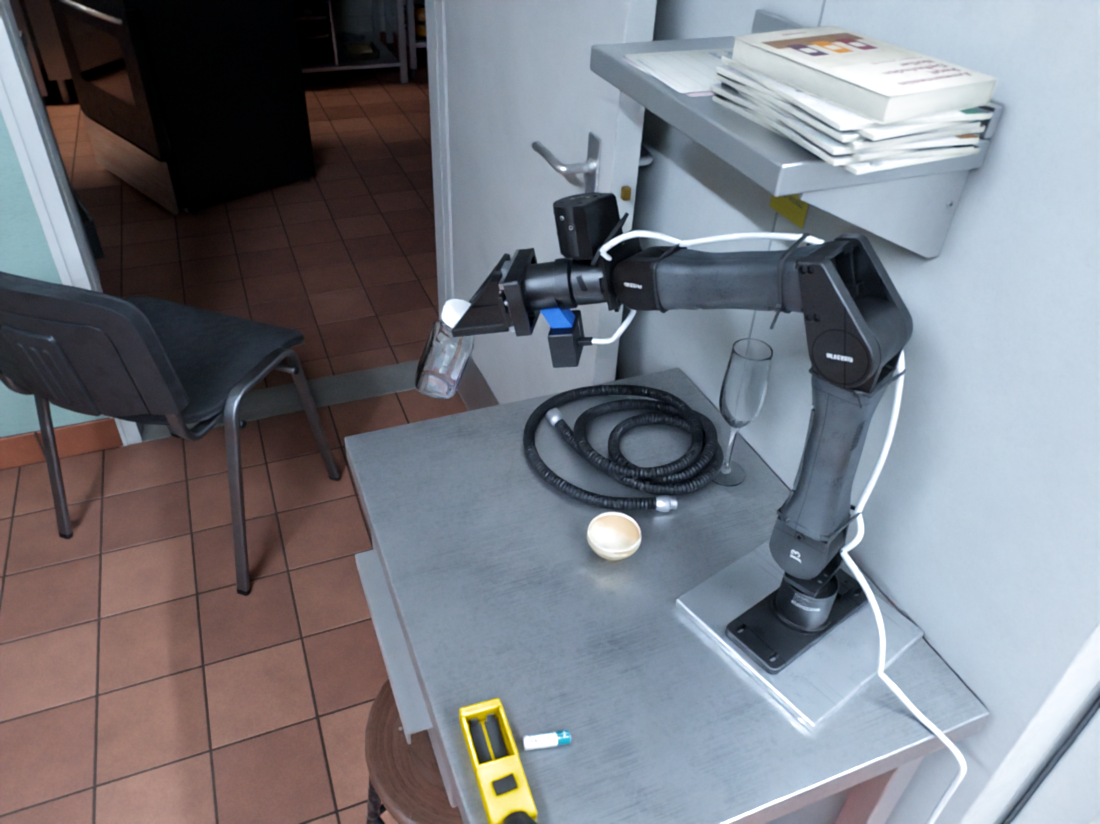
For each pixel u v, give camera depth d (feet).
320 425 6.782
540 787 2.699
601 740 2.838
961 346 2.867
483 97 5.827
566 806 2.652
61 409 7.160
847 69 2.398
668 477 3.843
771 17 3.390
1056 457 2.605
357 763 5.269
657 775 2.747
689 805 2.671
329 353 8.898
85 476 7.247
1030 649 2.847
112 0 9.772
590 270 3.152
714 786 2.725
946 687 3.061
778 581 3.379
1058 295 2.490
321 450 7.032
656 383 4.521
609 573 3.433
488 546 3.525
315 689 5.676
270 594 6.305
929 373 3.027
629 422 4.156
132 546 6.636
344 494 7.196
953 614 3.153
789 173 2.367
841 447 2.670
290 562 6.564
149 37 9.958
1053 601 2.722
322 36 15.728
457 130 6.581
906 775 3.292
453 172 6.931
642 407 4.298
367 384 8.482
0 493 7.041
